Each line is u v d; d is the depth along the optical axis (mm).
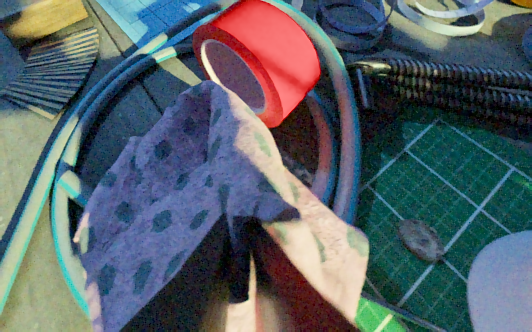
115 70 328
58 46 391
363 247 152
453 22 331
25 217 219
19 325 183
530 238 166
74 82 335
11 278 195
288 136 253
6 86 343
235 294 87
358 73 234
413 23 337
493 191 199
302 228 92
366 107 216
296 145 246
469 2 340
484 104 225
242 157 119
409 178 212
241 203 91
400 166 219
